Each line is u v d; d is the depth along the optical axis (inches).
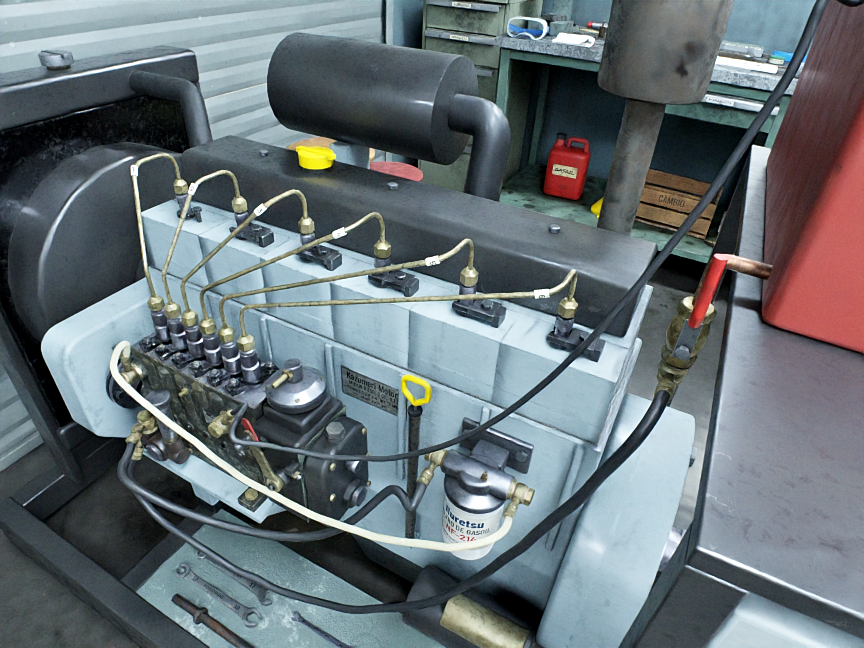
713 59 26.96
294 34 36.21
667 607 10.72
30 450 57.65
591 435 25.72
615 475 28.40
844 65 15.10
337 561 50.08
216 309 34.75
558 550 30.64
